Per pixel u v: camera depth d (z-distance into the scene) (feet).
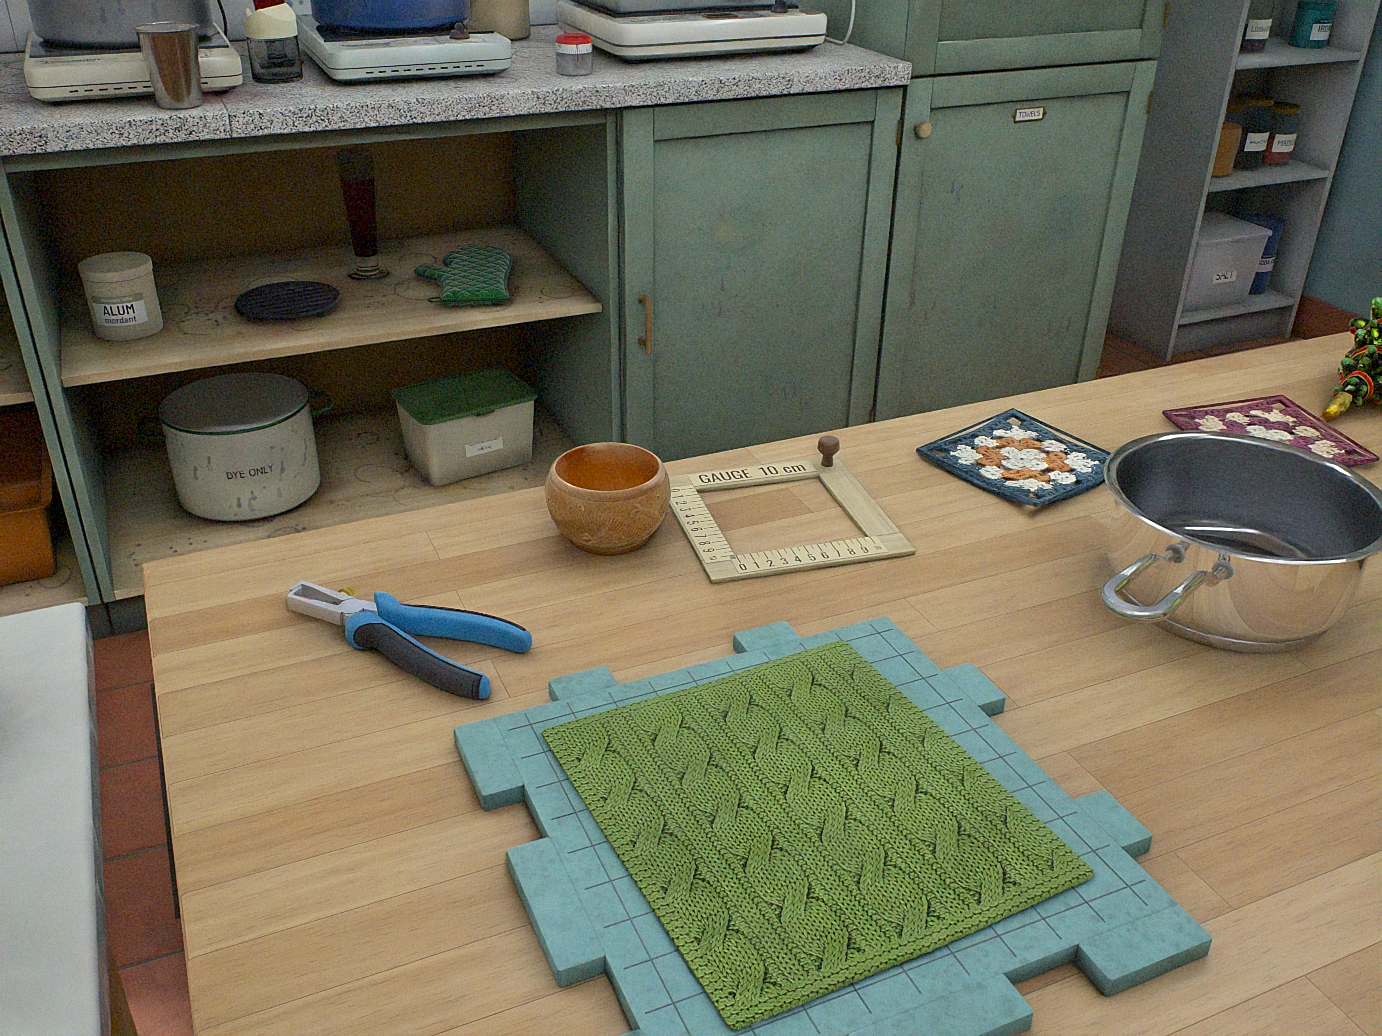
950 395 8.726
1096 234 8.593
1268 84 11.180
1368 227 10.737
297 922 1.896
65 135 5.687
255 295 7.330
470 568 2.779
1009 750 2.205
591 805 2.053
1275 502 2.827
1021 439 3.349
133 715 6.593
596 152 7.070
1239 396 3.655
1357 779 2.208
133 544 7.364
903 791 2.093
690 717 2.243
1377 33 10.322
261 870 1.987
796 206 7.518
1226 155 10.399
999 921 1.865
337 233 8.369
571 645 2.530
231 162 7.892
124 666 6.962
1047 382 9.052
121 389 8.260
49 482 6.996
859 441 3.363
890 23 7.446
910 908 1.870
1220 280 10.945
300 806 2.115
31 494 7.842
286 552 2.829
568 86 6.559
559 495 2.764
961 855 1.963
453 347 9.090
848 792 2.082
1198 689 2.429
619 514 2.734
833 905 1.866
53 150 5.696
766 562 2.789
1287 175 10.598
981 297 8.433
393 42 6.574
